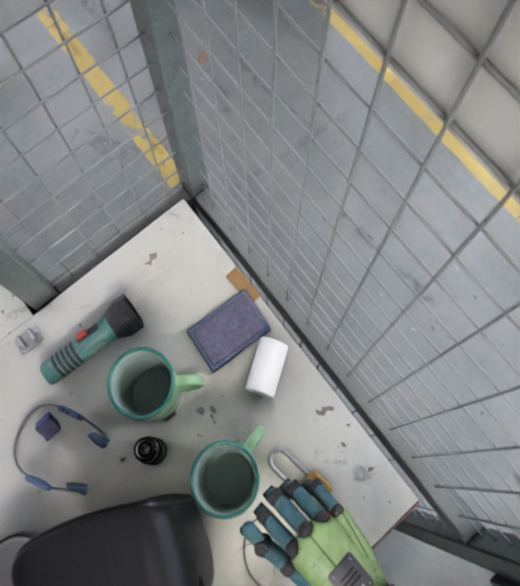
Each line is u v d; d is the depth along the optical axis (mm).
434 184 1952
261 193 1941
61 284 945
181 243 931
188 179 933
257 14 2141
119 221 1912
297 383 870
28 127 2008
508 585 743
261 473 834
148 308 901
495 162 318
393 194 1942
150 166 1968
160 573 563
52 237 1896
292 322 931
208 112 2026
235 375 873
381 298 1842
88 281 913
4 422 852
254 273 953
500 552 732
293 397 864
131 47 2100
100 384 868
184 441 846
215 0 2158
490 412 524
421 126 2013
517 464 1703
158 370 870
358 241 1895
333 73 2072
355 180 1956
